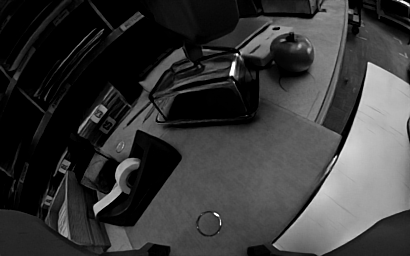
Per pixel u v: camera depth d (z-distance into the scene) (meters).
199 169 0.204
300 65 0.183
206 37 0.084
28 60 0.152
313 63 0.211
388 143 0.135
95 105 0.348
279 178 0.149
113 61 0.516
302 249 0.144
